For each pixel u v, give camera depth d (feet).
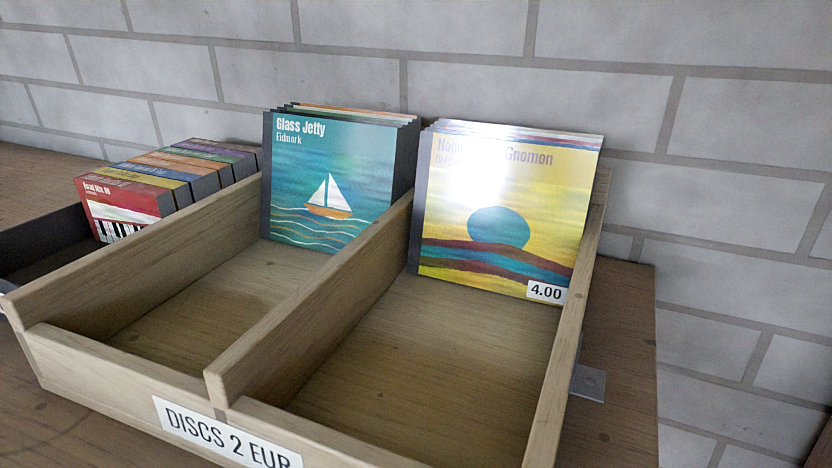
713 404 1.691
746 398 1.634
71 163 2.382
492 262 1.321
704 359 1.633
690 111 1.337
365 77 1.680
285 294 1.338
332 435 0.769
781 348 1.518
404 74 1.619
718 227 1.437
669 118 1.364
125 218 1.535
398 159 1.400
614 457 0.933
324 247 1.525
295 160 1.505
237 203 1.488
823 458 1.446
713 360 1.622
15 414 1.030
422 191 1.361
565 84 1.433
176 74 2.017
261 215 1.597
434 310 1.273
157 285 1.274
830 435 1.431
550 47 1.406
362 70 1.674
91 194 1.554
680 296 1.571
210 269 1.436
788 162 1.301
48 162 2.393
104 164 2.373
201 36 1.884
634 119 1.400
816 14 1.156
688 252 1.502
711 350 1.609
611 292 1.416
